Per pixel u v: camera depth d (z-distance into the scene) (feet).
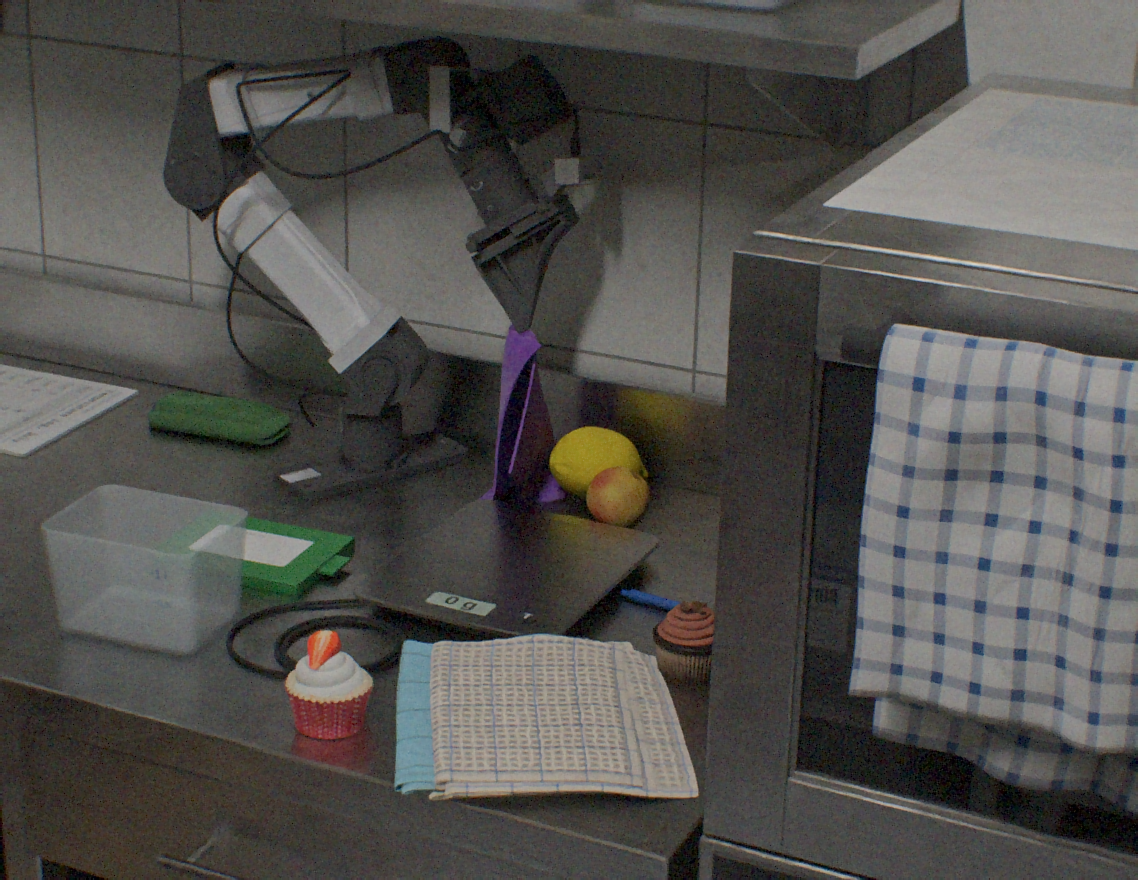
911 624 4.636
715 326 7.275
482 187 6.996
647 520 7.212
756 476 4.934
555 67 7.228
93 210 8.238
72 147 8.187
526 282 7.069
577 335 7.512
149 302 8.186
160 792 6.039
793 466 4.886
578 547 6.829
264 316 8.009
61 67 8.092
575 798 5.593
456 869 5.671
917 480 4.505
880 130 6.817
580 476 7.191
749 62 5.939
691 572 6.850
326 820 5.810
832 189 5.222
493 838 5.552
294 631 6.386
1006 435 4.413
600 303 7.434
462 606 6.428
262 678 6.152
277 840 5.908
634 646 6.378
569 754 5.653
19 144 8.290
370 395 7.318
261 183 7.295
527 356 7.050
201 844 5.996
